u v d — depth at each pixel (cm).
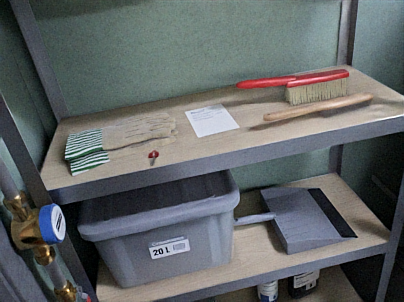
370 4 98.7
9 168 72.8
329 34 100.9
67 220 101.9
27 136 85.6
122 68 94.3
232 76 101.6
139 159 74.3
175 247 90.1
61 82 93.0
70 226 103.4
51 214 64.5
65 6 84.1
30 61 88.8
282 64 102.8
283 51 100.8
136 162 73.4
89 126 90.8
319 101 87.0
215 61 98.3
